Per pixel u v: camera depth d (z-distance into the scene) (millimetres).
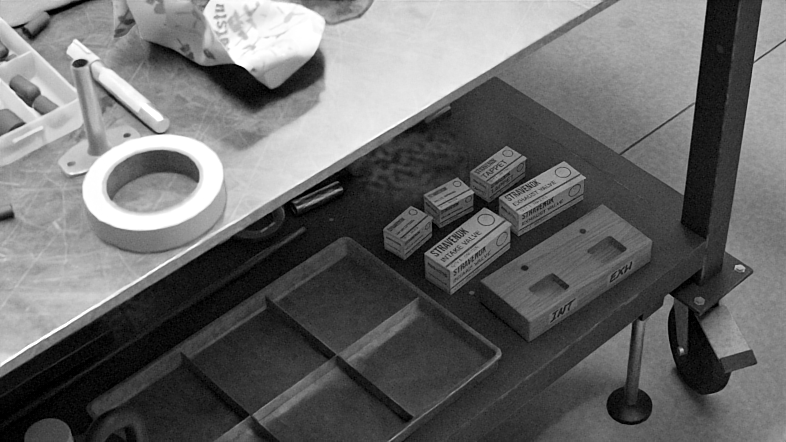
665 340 2231
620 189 2051
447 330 1868
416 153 2124
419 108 1240
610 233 1930
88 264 1120
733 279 2045
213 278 1957
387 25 1328
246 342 1868
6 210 1156
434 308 1870
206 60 1264
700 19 2829
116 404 1798
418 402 1785
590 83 2695
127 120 1245
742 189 2470
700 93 1836
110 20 1355
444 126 2166
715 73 1796
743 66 1788
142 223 1116
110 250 1130
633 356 2049
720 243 2006
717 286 2037
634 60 2741
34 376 1811
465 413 1772
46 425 1410
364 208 2044
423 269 1953
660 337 2236
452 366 1825
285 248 1993
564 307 1860
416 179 2084
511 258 1961
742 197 2456
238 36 1304
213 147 1214
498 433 2116
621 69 2722
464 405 1782
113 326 1901
